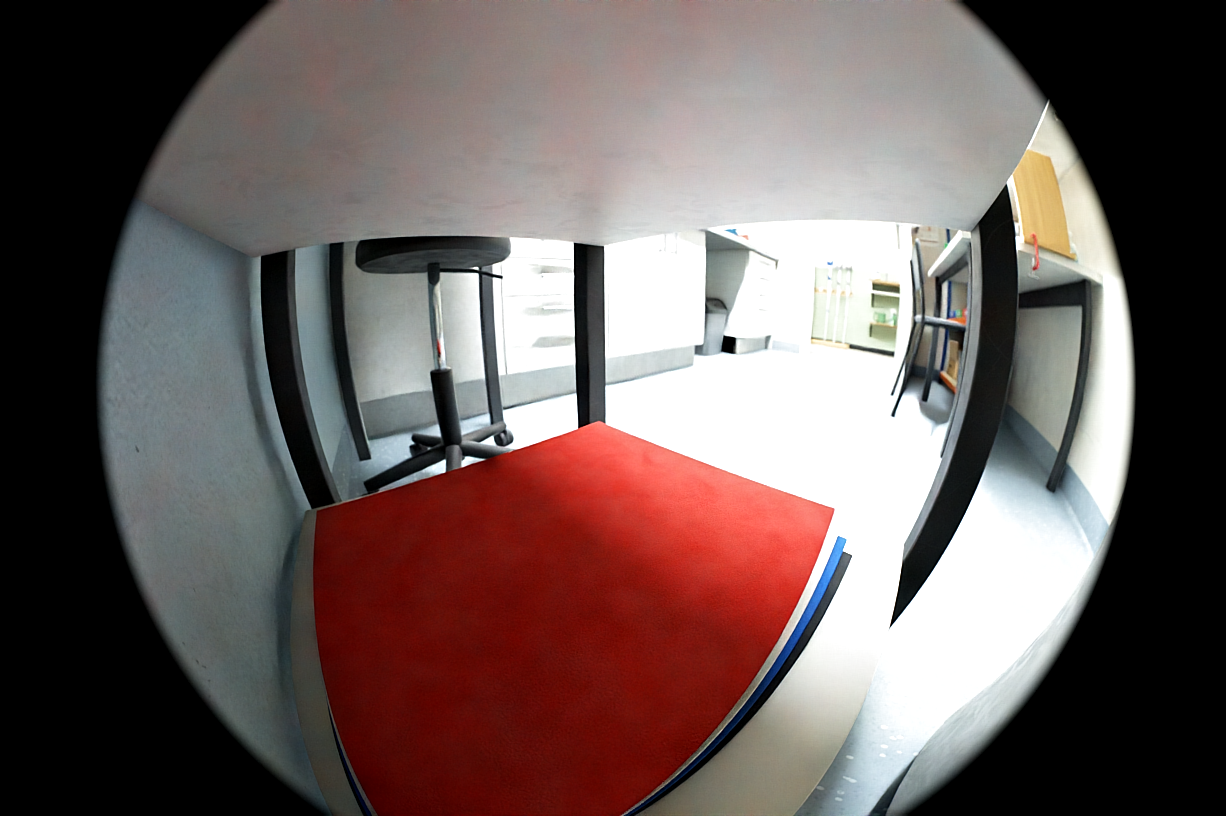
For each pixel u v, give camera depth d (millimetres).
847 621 150
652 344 1593
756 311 2388
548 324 1172
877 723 108
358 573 161
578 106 103
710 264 2429
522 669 122
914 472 598
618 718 96
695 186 204
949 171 71
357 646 102
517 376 1198
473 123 104
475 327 982
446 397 589
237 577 76
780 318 2659
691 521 258
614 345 1421
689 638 145
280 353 211
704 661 127
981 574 214
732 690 105
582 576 199
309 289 454
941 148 59
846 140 95
